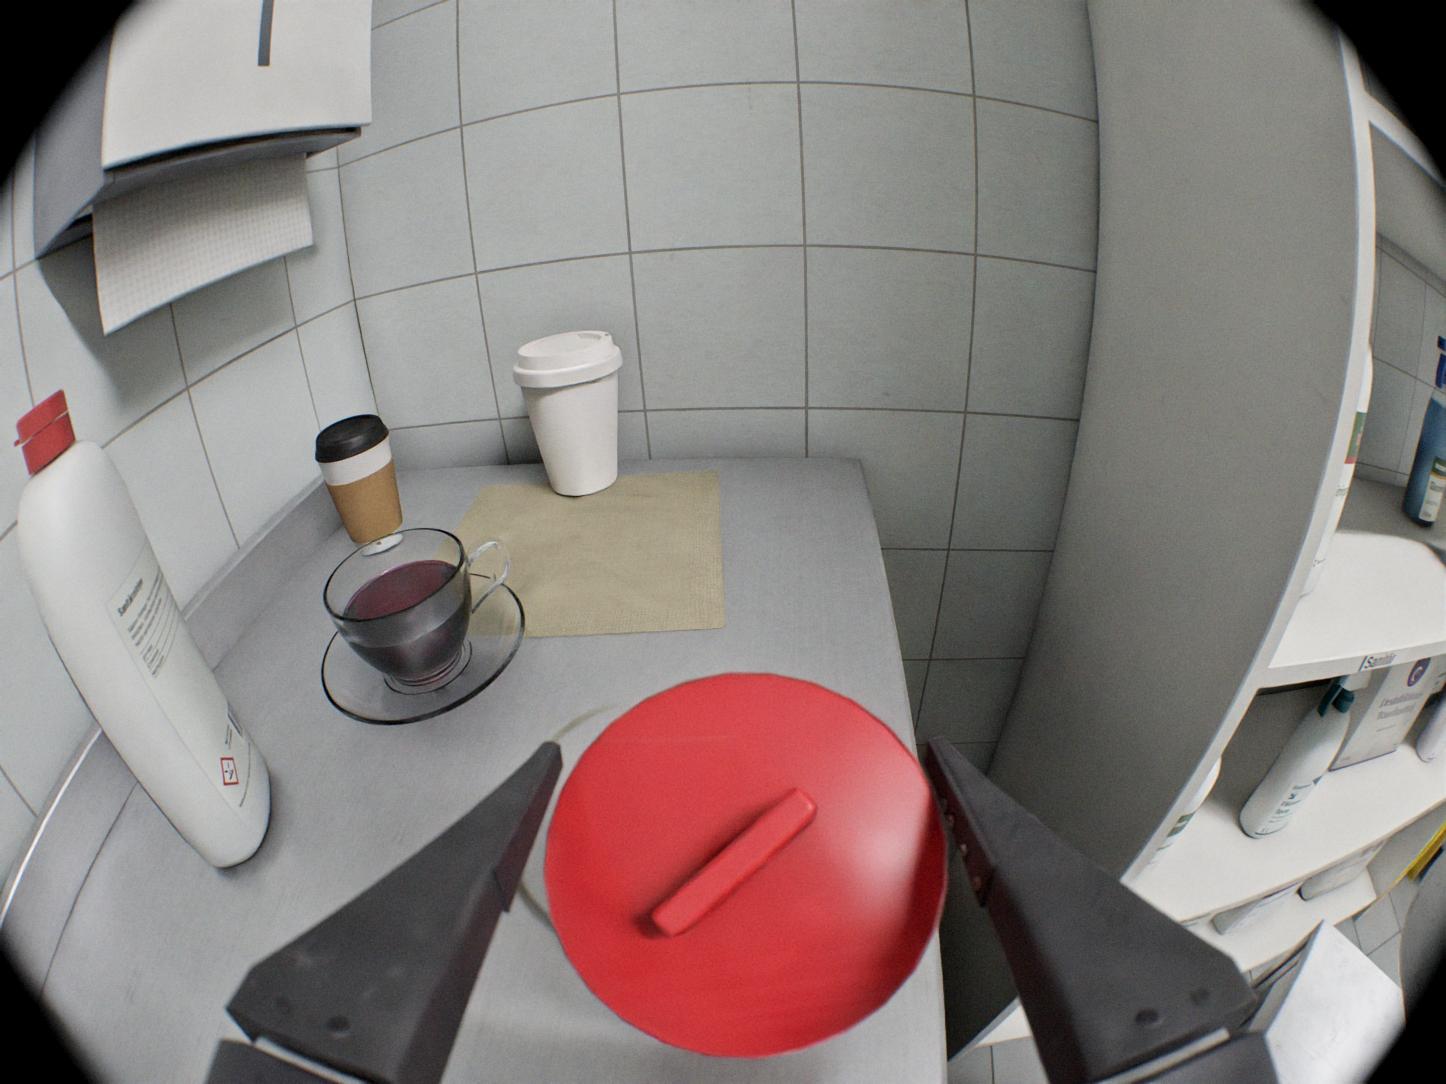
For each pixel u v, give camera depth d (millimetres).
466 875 109
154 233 220
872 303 527
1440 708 471
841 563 446
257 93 220
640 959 135
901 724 322
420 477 613
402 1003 74
